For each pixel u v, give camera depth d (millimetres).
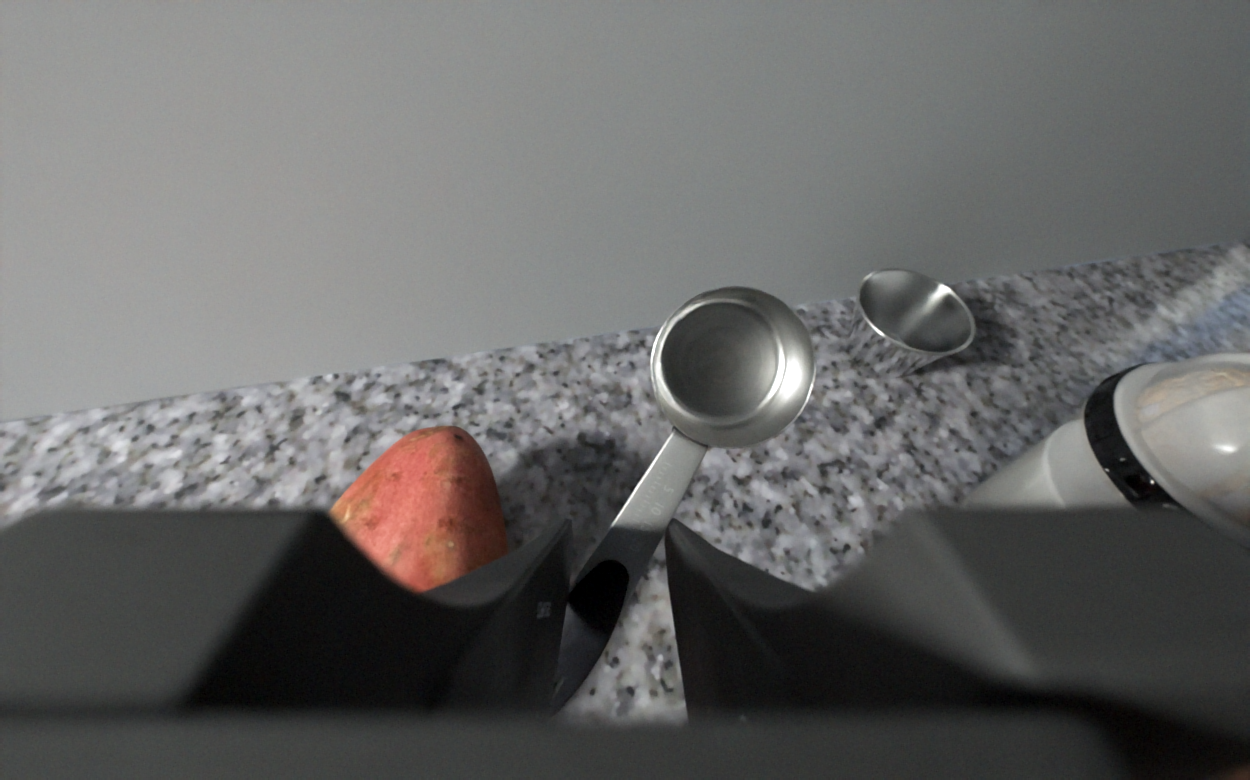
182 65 186
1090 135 333
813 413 357
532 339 371
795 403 127
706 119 255
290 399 335
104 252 238
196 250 248
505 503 304
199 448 311
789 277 383
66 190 211
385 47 196
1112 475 203
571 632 130
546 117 235
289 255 263
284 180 230
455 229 274
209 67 188
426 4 188
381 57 199
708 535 301
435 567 204
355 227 259
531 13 198
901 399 370
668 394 148
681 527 121
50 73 178
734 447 123
